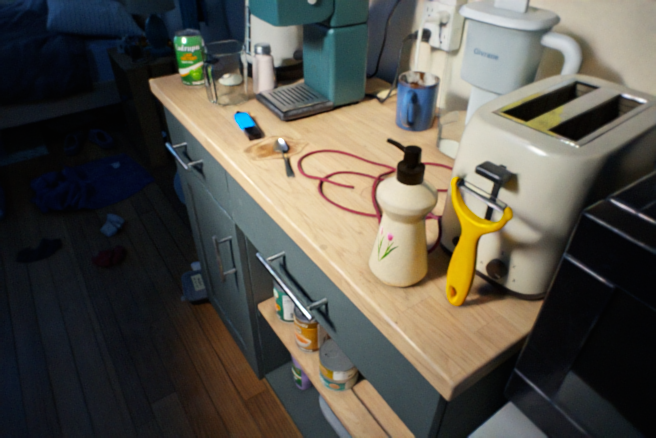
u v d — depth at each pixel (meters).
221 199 0.985
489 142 0.479
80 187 2.318
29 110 2.461
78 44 2.444
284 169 0.771
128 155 2.632
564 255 0.357
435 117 0.937
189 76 1.037
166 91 1.052
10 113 2.417
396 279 0.534
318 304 0.673
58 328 1.623
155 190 2.339
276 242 0.782
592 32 0.711
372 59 1.185
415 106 0.847
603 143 0.446
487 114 0.499
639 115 0.499
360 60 0.925
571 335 0.376
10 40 2.386
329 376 0.917
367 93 1.040
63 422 1.341
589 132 0.548
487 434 0.461
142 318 1.677
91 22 2.458
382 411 0.909
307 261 0.693
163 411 1.372
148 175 2.442
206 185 1.054
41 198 2.180
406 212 0.476
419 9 0.993
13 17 2.503
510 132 0.465
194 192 1.221
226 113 0.953
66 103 2.549
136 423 1.341
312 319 0.655
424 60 1.033
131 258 1.923
